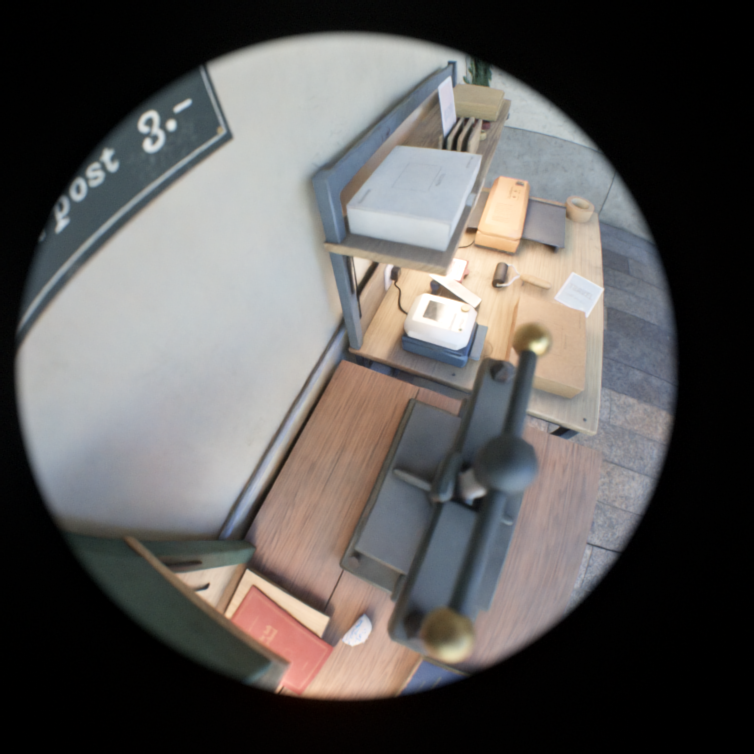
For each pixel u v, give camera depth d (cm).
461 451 37.5
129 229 25.8
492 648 45.2
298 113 39.9
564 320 72.0
